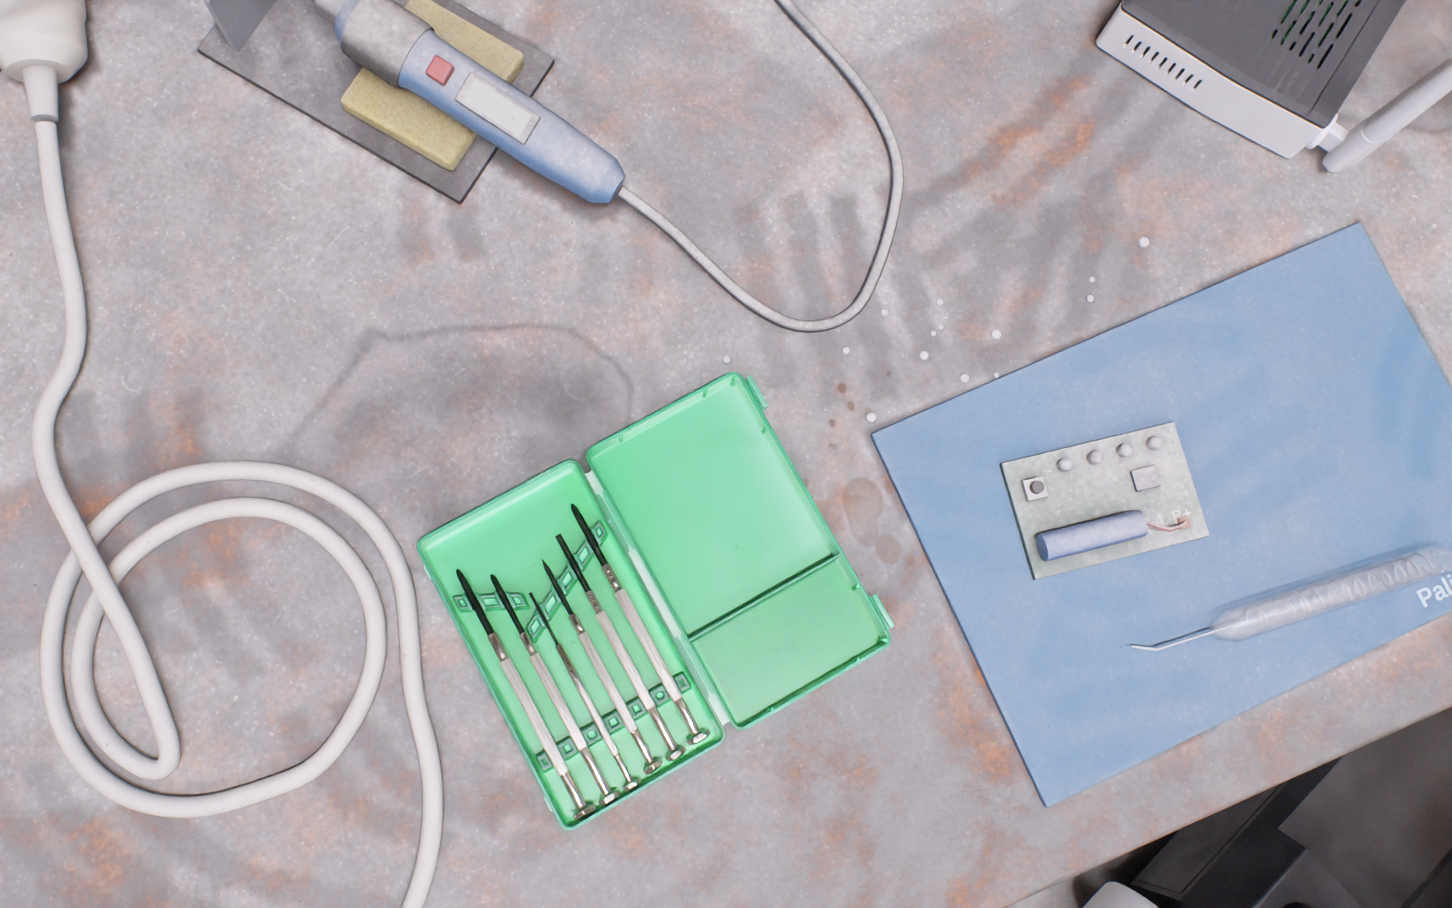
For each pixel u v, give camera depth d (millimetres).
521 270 485
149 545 451
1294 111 485
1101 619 471
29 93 466
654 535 468
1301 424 490
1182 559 477
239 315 475
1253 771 467
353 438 469
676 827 450
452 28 488
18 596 451
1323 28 492
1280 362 494
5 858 434
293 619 455
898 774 458
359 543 462
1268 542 480
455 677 455
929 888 452
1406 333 500
